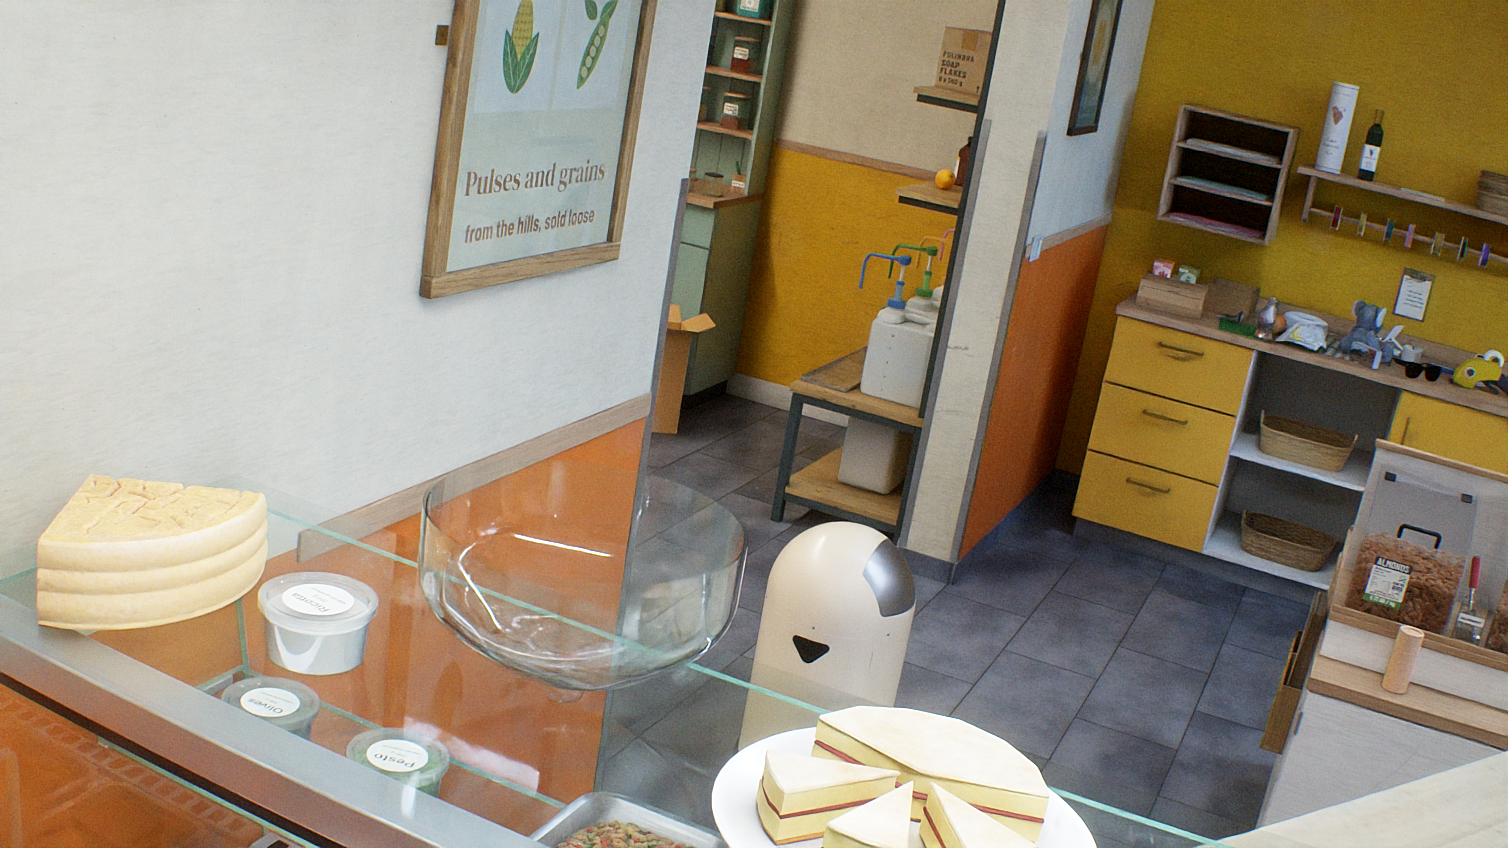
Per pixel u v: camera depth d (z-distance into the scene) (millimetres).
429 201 1855
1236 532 5721
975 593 5027
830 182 6384
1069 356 5900
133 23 1338
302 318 1694
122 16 1323
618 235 2279
